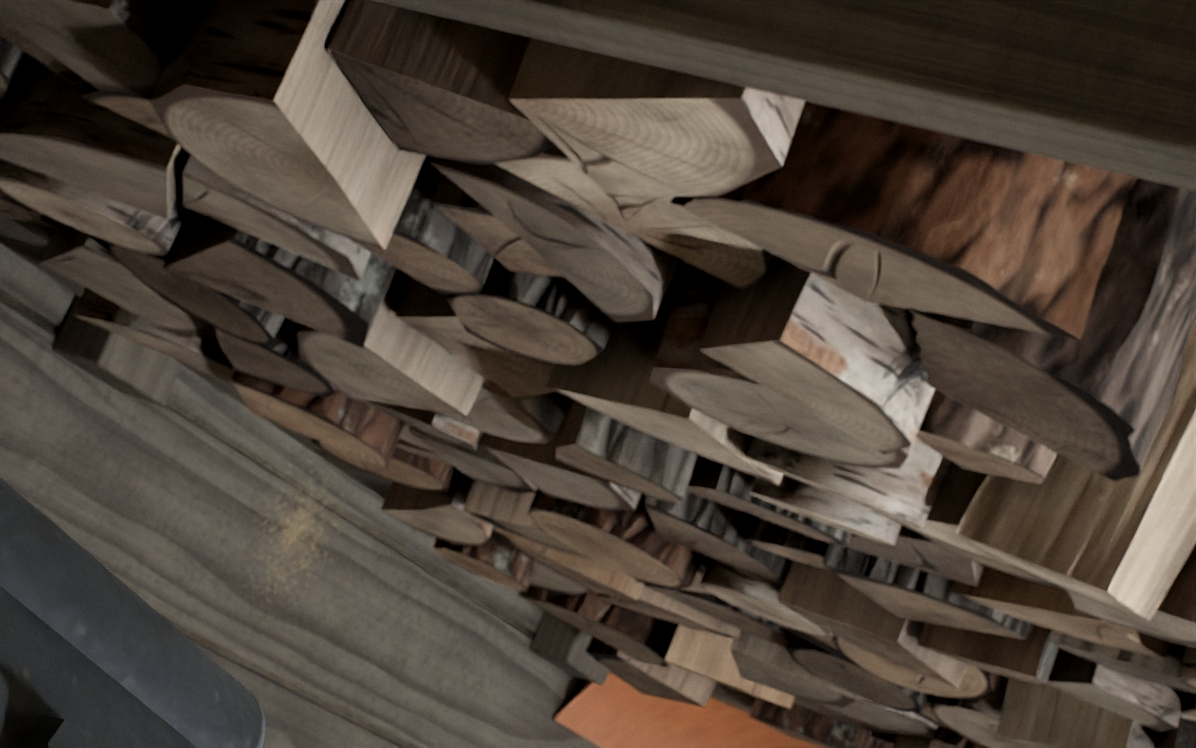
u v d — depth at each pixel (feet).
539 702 9.043
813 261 3.739
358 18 3.694
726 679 7.763
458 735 8.662
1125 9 2.996
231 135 3.801
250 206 4.404
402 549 8.151
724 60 3.202
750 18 3.153
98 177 4.491
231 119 3.738
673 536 6.051
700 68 3.260
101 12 3.678
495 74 3.668
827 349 3.900
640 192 3.689
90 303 5.927
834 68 3.100
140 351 6.669
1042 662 5.741
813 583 5.995
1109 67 2.982
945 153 3.520
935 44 3.062
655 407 4.664
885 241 3.523
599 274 4.091
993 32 3.042
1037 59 3.014
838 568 5.590
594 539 6.201
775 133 3.400
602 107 3.427
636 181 3.650
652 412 4.687
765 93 3.338
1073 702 6.529
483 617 8.609
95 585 0.274
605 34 3.273
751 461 4.802
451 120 3.757
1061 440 4.024
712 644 7.760
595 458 5.027
